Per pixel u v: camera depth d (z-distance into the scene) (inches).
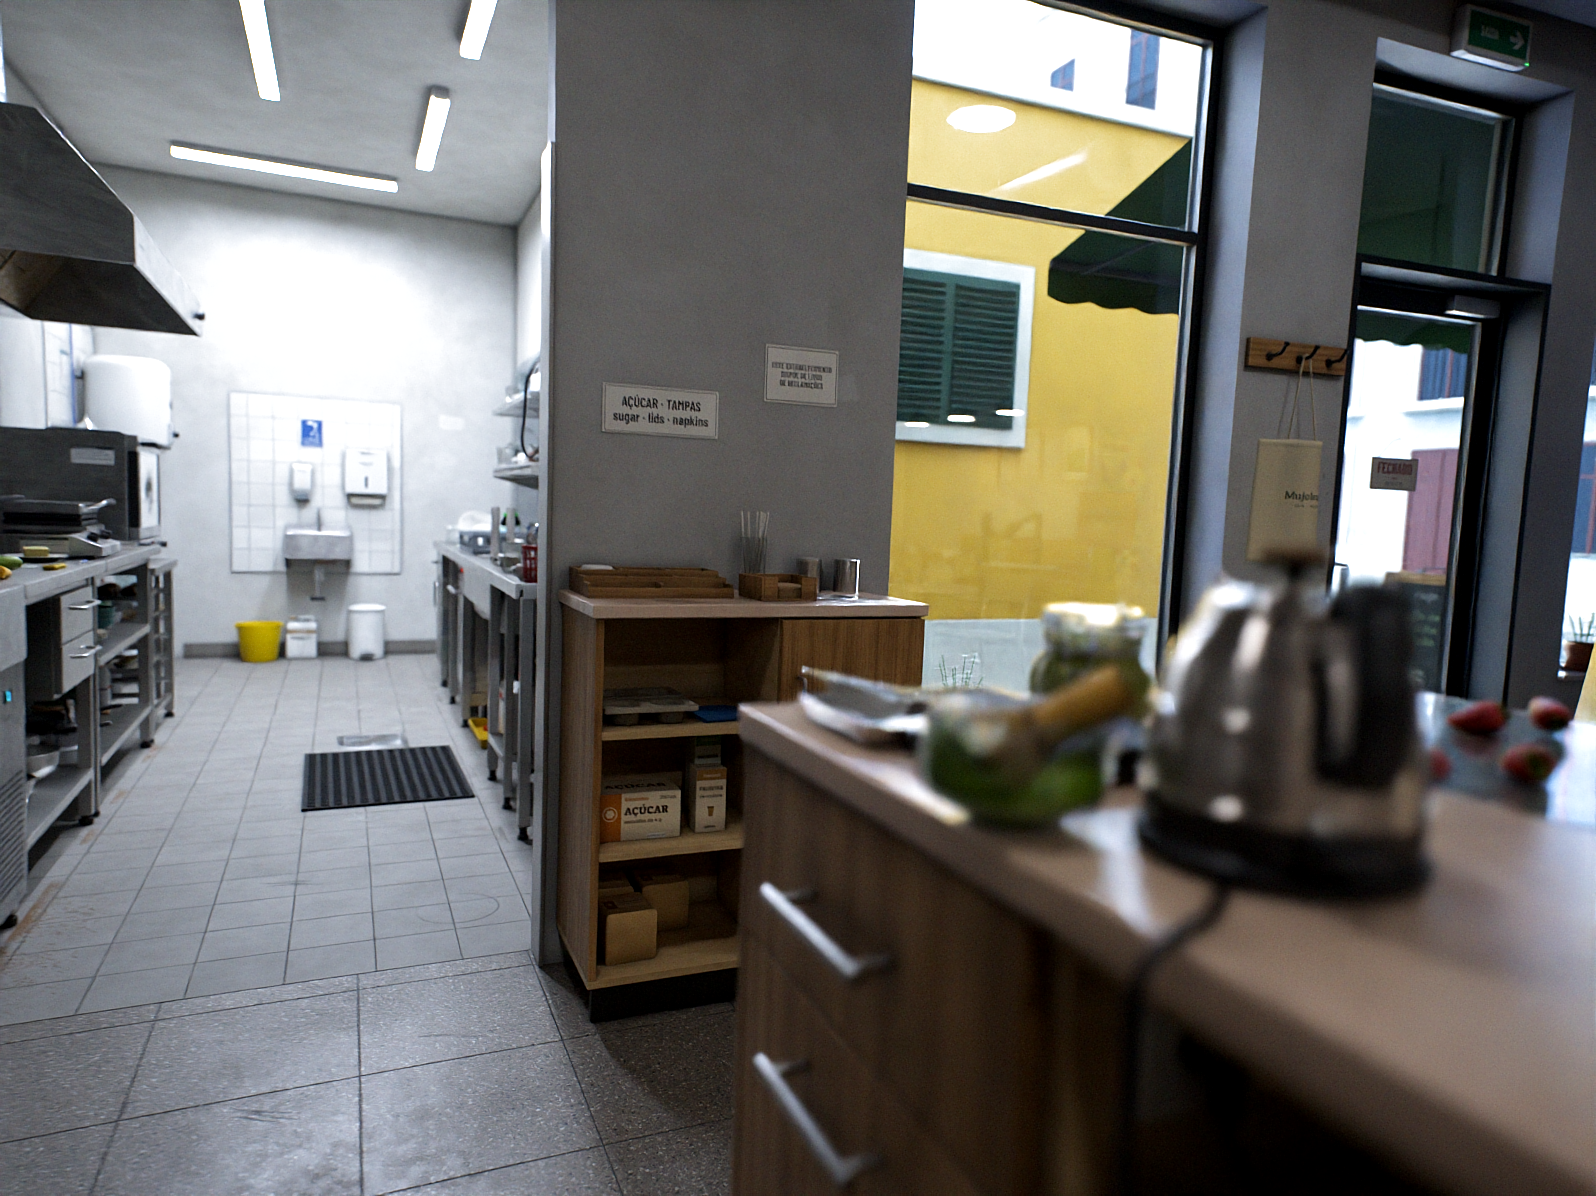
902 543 237.22
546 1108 80.58
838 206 109.86
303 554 279.67
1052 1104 22.80
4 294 183.26
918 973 26.63
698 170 103.65
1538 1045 15.30
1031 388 246.97
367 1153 74.71
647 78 100.89
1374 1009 16.12
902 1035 27.40
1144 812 23.20
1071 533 255.54
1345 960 17.87
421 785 166.99
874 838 28.82
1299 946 18.36
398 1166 73.37
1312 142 134.53
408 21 178.12
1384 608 18.47
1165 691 22.73
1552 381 157.05
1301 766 20.28
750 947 37.63
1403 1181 24.97
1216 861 21.06
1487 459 161.12
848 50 108.69
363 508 297.03
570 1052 88.68
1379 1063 14.75
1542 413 156.91
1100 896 20.32
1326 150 135.58
